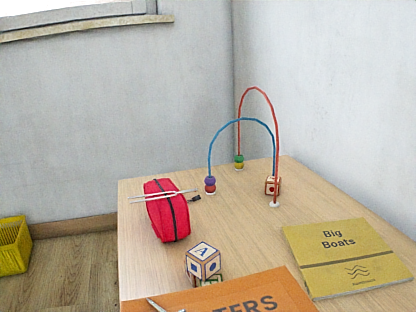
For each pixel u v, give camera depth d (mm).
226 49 1187
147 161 1263
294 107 802
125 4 1130
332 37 586
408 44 397
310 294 341
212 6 1103
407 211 454
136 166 1256
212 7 1105
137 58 1098
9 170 1087
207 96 1238
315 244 436
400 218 472
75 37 996
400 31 406
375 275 352
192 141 1292
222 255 439
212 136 1311
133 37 1063
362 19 484
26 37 908
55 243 1205
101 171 1217
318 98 684
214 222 529
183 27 1104
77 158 1165
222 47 1179
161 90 1172
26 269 1013
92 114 1123
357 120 562
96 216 1271
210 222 529
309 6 637
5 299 864
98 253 1149
